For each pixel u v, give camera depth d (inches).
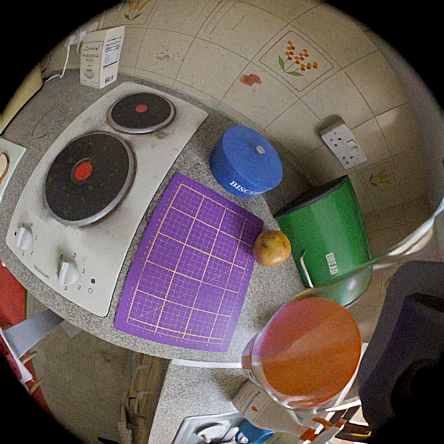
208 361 9.49
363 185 15.76
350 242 11.97
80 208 6.97
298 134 14.23
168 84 11.67
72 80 5.48
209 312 10.28
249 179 10.72
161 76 10.55
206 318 10.09
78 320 5.98
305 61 6.21
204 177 12.11
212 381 9.15
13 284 12.72
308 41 4.02
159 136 10.54
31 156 4.52
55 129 5.79
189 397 7.88
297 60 6.45
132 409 15.39
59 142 6.11
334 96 8.15
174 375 8.05
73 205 6.71
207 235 11.26
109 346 28.34
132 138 9.44
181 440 5.16
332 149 12.85
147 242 9.23
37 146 4.81
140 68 9.10
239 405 8.15
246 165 10.82
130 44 5.31
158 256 9.42
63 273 5.29
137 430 7.48
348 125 10.09
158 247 9.52
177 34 5.37
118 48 4.52
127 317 7.68
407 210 12.08
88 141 7.36
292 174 18.29
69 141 6.66
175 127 11.35
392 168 10.48
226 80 10.63
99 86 7.58
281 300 13.77
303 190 18.85
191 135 11.98
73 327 23.83
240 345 10.97
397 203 13.98
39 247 5.14
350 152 11.88
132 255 8.75
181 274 9.91
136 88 9.87
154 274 9.09
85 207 7.15
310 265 14.00
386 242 15.06
